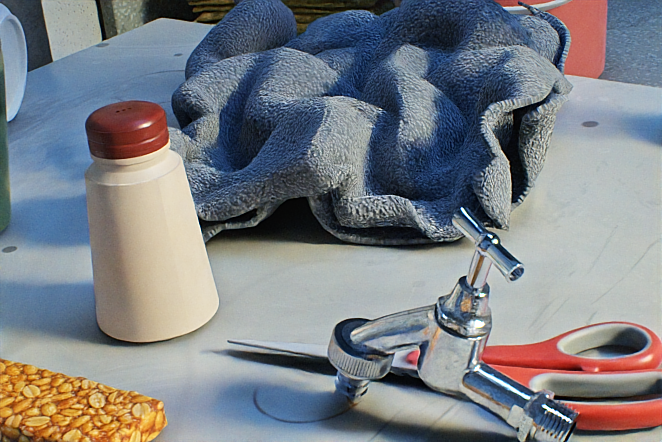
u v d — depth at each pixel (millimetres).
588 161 799
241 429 572
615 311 634
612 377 560
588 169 788
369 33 902
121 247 626
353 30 928
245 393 598
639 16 1309
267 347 618
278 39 932
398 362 592
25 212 807
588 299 647
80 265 733
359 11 940
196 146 773
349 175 702
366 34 901
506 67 734
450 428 559
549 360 578
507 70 730
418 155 729
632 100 884
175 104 802
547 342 590
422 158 733
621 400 566
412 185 725
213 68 824
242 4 894
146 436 561
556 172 788
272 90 797
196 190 747
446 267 691
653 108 867
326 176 692
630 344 599
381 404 580
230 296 684
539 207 747
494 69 741
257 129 788
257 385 603
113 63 1063
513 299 654
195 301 645
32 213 805
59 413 565
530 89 713
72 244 759
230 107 819
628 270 670
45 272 729
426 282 678
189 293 642
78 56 1089
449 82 791
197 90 801
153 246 626
